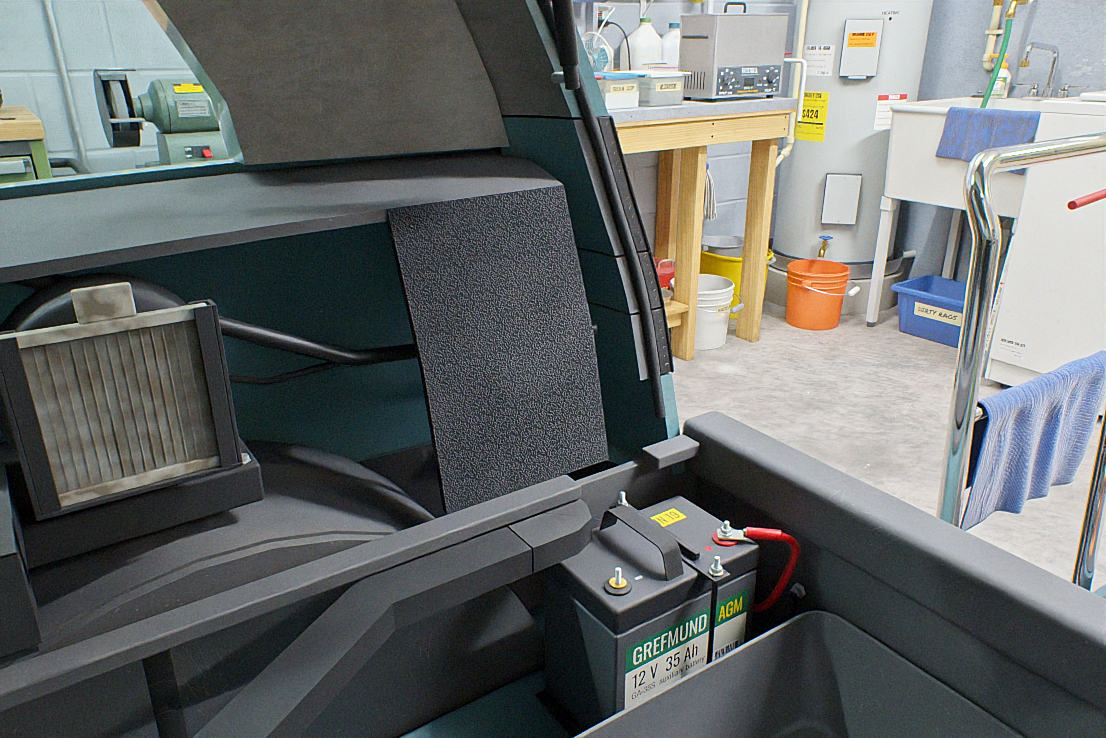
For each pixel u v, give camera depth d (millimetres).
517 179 921
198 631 709
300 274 958
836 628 883
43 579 757
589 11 3019
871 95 3248
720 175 3666
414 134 893
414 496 1140
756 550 889
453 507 862
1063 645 686
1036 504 2109
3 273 657
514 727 922
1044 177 2498
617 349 1028
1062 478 1207
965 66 3391
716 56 2666
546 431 917
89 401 658
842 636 878
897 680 829
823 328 3334
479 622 940
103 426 670
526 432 902
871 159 3340
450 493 859
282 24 764
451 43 852
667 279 3285
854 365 2987
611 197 951
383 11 802
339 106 836
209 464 724
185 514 757
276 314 967
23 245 687
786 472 909
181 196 793
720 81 2708
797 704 914
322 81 813
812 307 3302
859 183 3332
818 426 2527
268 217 772
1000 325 2703
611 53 2854
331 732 869
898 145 3076
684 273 2939
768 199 3012
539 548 842
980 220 918
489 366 869
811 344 3191
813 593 937
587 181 944
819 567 920
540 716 937
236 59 762
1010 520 2041
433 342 836
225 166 847
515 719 933
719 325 3119
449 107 893
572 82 802
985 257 924
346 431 1065
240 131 801
